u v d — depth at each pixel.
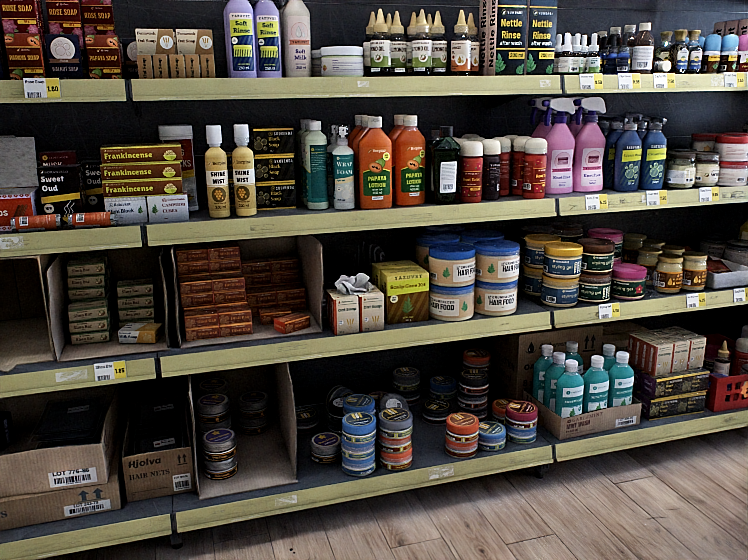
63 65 1.360
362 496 1.678
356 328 1.646
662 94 2.168
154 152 1.446
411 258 2.061
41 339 1.622
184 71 1.409
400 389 2.066
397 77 1.516
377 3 1.836
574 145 1.776
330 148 1.629
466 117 1.995
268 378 2.006
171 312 1.790
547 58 1.643
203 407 1.750
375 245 1.864
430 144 1.984
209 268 1.706
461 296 1.704
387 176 1.592
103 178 1.432
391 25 1.618
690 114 2.218
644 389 1.981
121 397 1.911
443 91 1.543
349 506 1.798
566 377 1.850
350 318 1.635
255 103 1.811
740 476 1.911
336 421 1.884
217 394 1.818
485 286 1.743
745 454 2.023
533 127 2.066
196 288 1.638
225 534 1.691
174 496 1.629
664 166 1.832
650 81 1.702
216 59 1.754
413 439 1.877
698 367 2.009
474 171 1.643
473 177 1.647
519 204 1.675
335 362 2.077
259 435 1.900
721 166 1.888
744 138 1.852
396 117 1.661
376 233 2.007
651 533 1.674
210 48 1.437
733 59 1.792
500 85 1.588
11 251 1.362
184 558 1.606
